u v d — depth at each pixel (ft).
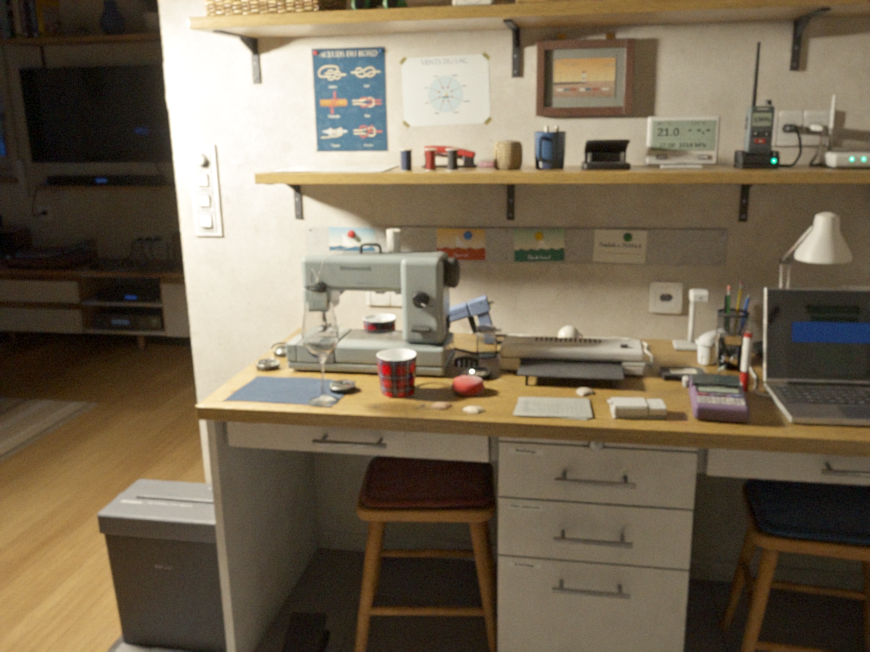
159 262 16.160
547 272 7.403
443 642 6.997
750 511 6.151
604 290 7.351
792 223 6.915
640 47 6.777
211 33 7.399
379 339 6.603
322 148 7.481
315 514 8.443
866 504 6.057
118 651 6.949
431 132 7.269
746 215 6.947
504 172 6.408
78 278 15.595
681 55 6.736
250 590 6.797
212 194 7.762
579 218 7.227
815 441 5.120
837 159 6.119
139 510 6.738
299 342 6.599
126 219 16.634
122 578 6.846
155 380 14.086
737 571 6.814
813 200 6.838
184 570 6.705
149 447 11.232
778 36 6.569
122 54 15.754
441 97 7.169
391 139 7.349
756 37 6.600
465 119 7.183
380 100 7.275
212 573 6.662
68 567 8.263
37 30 15.269
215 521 6.245
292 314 7.965
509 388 6.121
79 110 15.933
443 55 7.080
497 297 7.547
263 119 7.516
